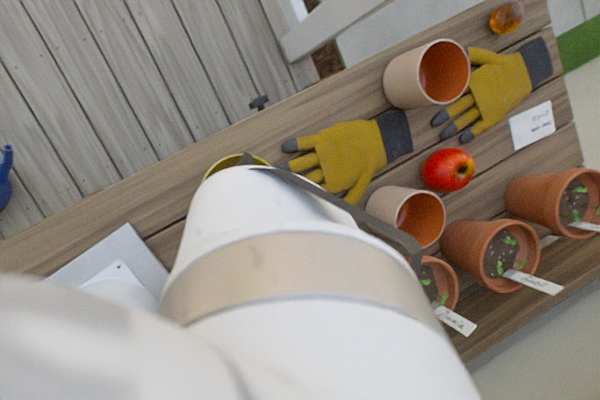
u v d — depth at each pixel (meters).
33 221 1.211
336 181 0.510
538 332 0.558
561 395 0.471
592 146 0.979
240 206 0.108
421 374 0.058
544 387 0.487
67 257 0.456
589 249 0.586
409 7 1.415
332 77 0.504
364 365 0.056
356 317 0.064
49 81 1.162
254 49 1.299
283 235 0.082
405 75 0.465
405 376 0.056
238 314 0.067
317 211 0.115
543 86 0.590
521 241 0.525
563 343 0.528
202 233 0.102
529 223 0.624
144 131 1.276
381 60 0.517
